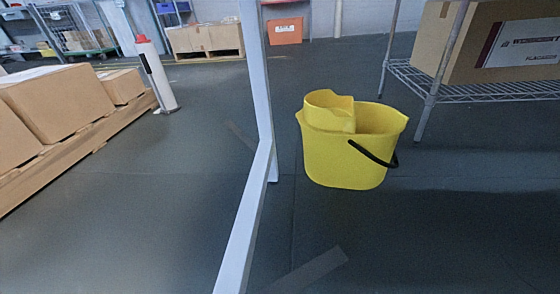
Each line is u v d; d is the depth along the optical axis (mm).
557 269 515
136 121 1453
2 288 592
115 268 612
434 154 905
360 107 823
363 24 3580
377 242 609
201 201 797
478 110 1180
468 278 516
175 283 564
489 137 970
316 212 712
